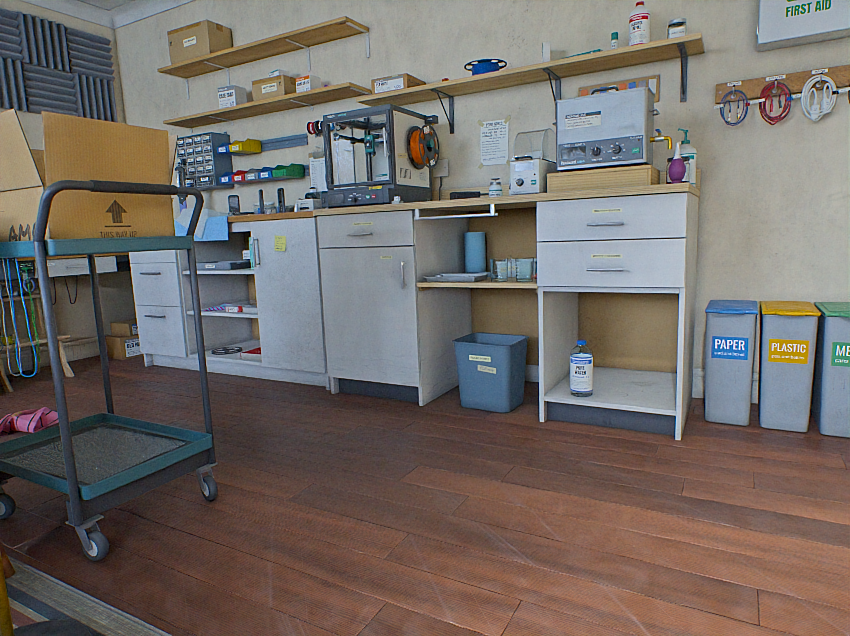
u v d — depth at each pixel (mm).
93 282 1858
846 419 1947
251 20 3402
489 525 1476
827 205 2156
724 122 2281
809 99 2084
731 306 2127
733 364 2091
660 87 2375
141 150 1463
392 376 2551
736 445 1933
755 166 2251
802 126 2157
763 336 2037
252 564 1344
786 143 2190
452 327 2753
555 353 2350
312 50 3216
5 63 3427
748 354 2061
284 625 1127
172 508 1644
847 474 1683
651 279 1947
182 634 1114
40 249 1253
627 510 1525
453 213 2715
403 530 1469
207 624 1140
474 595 1196
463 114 2826
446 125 2880
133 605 1210
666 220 1896
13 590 1272
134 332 3864
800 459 1800
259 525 1526
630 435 2065
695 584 1202
